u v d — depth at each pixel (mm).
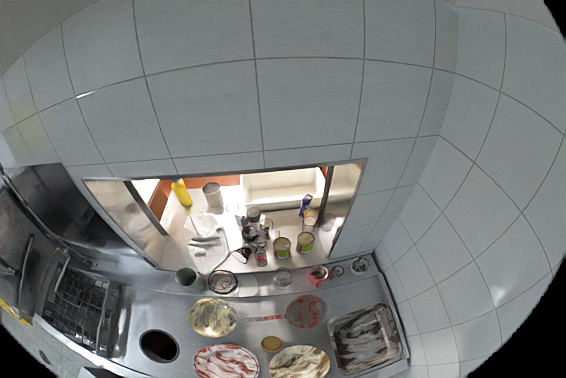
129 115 348
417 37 280
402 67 321
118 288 620
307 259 782
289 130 394
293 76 332
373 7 253
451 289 267
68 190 457
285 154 426
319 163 444
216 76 324
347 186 555
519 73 121
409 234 549
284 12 266
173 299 645
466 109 309
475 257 233
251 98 351
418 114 385
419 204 516
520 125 149
